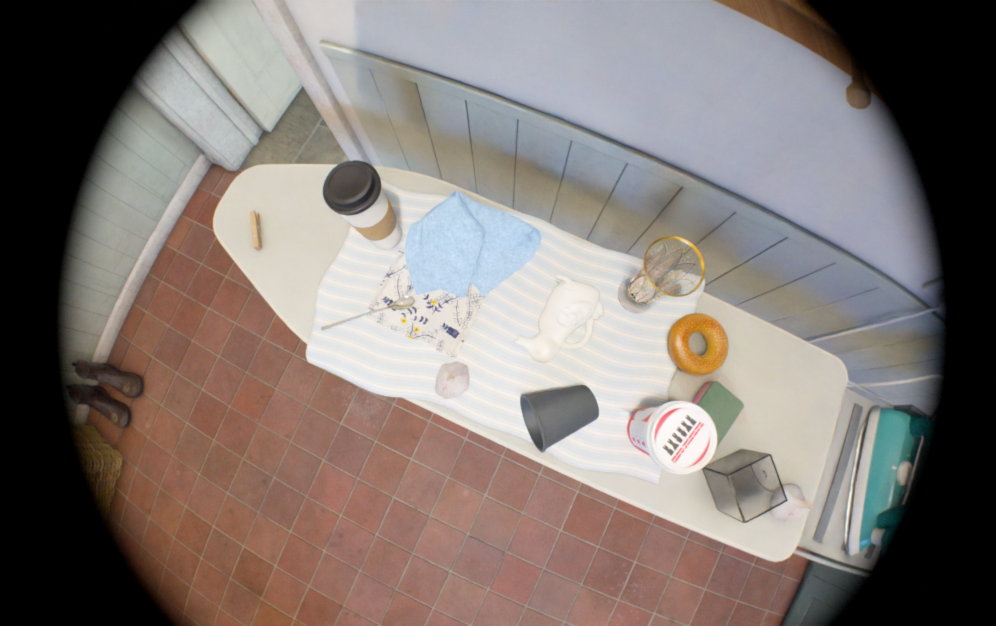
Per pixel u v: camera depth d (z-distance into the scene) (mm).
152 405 1485
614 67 451
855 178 419
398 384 626
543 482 1435
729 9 321
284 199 689
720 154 502
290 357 1523
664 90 450
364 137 905
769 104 397
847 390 639
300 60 660
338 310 649
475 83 583
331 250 670
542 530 1403
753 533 580
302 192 691
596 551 1391
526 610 1349
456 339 639
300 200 688
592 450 606
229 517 1406
